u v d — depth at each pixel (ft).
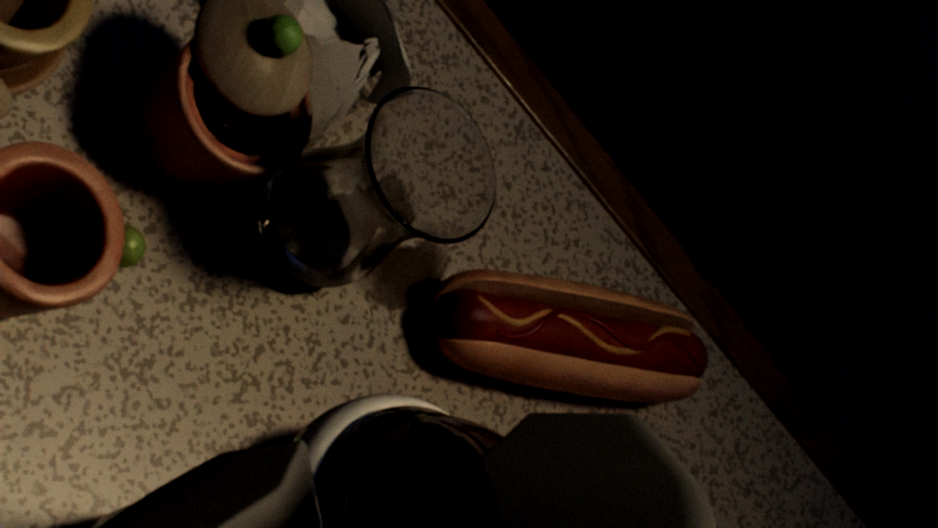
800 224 7.045
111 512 1.915
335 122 2.272
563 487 0.660
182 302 2.111
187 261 2.132
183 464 2.051
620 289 2.617
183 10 2.234
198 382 2.095
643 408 2.578
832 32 7.559
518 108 2.582
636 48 6.686
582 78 6.439
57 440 1.957
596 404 2.517
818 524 2.760
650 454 0.695
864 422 6.953
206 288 2.139
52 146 1.901
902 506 6.957
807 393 6.776
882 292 7.273
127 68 2.154
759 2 7.278
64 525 1.936
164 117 2.047
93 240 1.926
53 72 2.085
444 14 2.536
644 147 6.558
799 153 7.171
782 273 6.883
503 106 2.563
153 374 2.058
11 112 2.034
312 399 2.195
